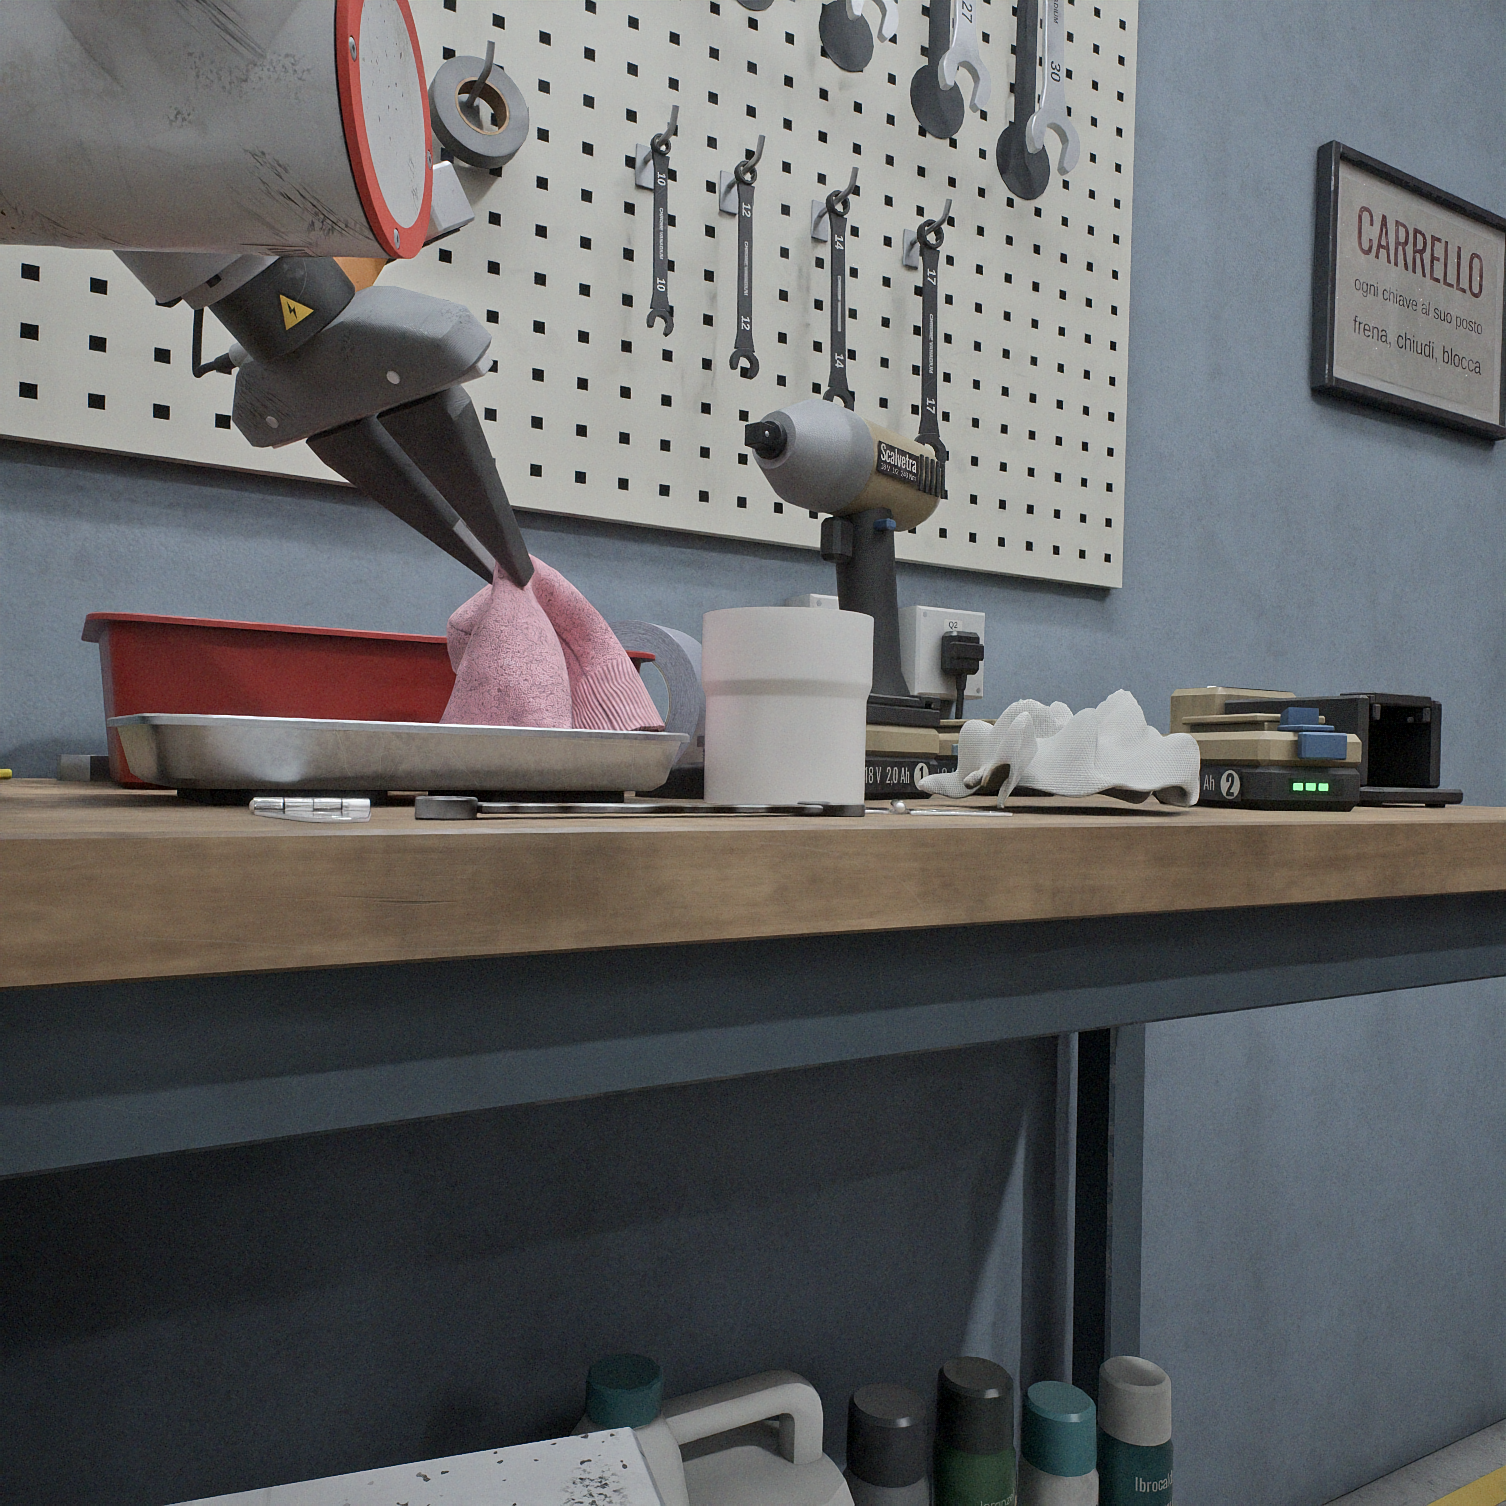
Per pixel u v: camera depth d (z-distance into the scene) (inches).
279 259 18.07
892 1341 45.05
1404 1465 62.31
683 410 39.41
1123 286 50.02
